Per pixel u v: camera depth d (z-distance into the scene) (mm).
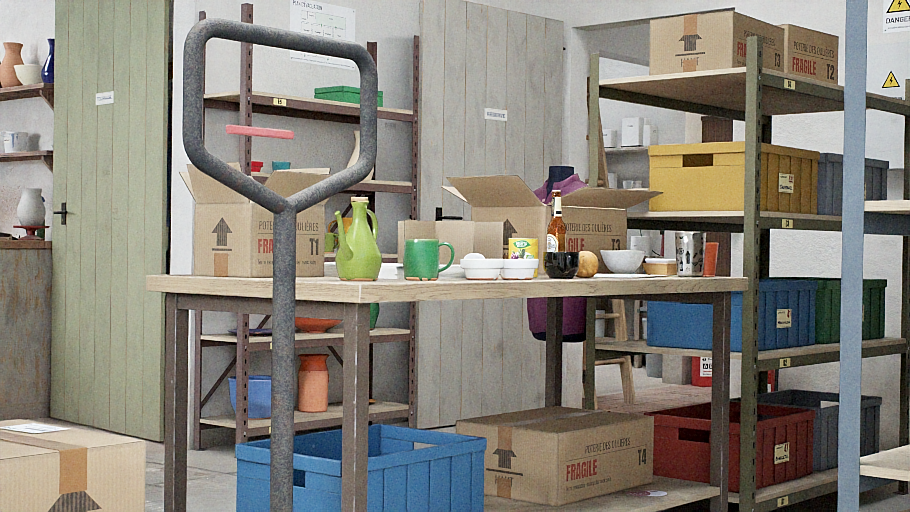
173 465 3109
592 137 4342
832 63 4786
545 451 3531
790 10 6208
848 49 2078
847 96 2079
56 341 6494
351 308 2704
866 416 4750
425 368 6316
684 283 3575
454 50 6423
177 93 5694
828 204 4473
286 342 1907
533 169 6860
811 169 4381
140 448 2057
